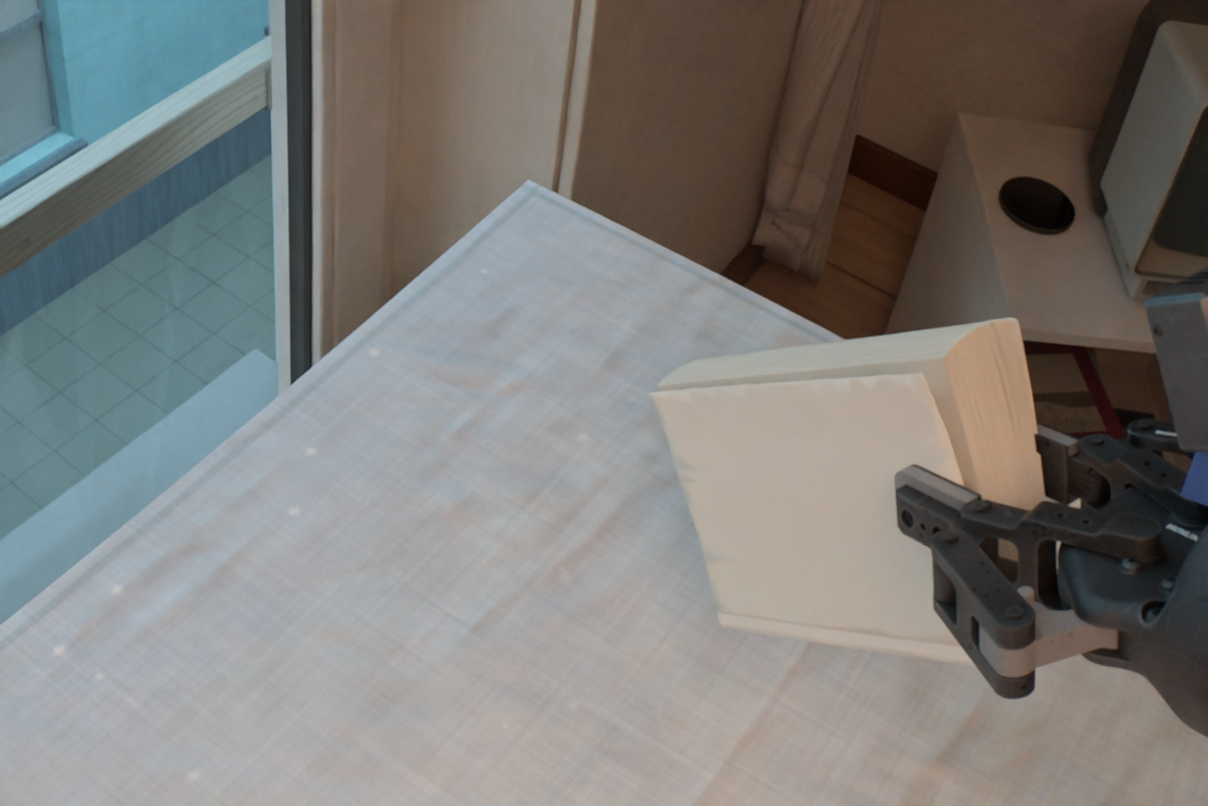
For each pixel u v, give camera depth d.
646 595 0.707
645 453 0.781
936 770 0.606
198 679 0.685
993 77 2.001
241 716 0.667
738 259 2.025
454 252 0.919
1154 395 1.783
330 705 0.670
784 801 0.605
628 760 0.633
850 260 2.116
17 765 0.649
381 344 0.859
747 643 0.677
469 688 0.672
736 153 1.833
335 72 1.386
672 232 1.768
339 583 0.727
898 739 0.623
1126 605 0.325
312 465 0.789
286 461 0.792
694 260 1.889
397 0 1.443
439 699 0.668
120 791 0.637
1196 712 0.305
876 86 2.174
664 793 0.617
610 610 0.701
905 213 2.194
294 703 0.672
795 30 1.816
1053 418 1.590
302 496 0.773
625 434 0.793
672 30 1.493
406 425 0.808
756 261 2.080
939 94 2.089
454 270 0.906
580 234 0.926
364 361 0.849
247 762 0.647
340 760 0.645
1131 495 0.371
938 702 0.636
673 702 0.655
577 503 0.757
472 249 0.920
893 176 2.209
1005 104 2.005
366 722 0.661
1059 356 1.668
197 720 0.666
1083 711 0.619
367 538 0.748
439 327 0.868
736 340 0.844
